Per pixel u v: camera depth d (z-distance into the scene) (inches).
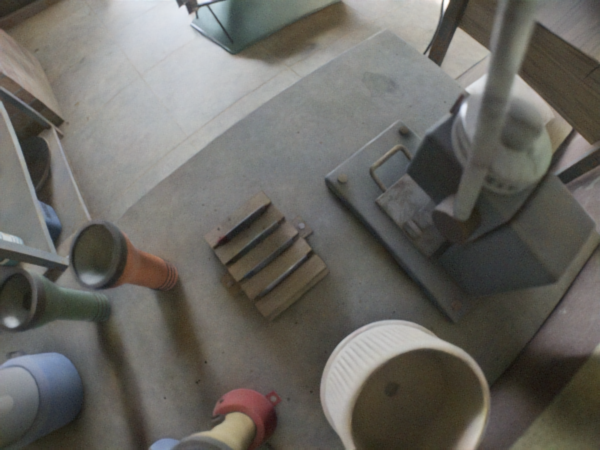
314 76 19.69
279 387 15.02
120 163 56.67
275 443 14.21
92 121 60.33
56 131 57.34
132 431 14.48
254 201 16.61
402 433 12.94
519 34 4.01
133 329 16.07
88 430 14.49
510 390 12.81
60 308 11.84
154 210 17.82
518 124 7.19
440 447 10.22
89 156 57.82
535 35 20.77
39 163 52.64
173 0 70.18
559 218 8.57
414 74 19.47
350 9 64.64
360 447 10.85
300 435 14.28
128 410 14.82
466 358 9.47
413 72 19.52
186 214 17.64
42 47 70.02
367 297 15.98
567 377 10.40
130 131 58.53
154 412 14.79
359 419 13.29
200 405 14.88
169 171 55.41
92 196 55.25
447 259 14.22
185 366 15.46
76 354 15.74
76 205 49.76
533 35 20.90
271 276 15.56
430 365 13.75
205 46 63.49
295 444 14.16
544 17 20.01
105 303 15.86
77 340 15.97
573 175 27.19
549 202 8.73
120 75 63.40
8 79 46.06
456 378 11.97
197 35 64.83
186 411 14.80
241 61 61.37
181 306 16.31
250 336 15.76
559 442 8.57
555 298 15.17
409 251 15.60
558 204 8.69
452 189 10.37
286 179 17.86
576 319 12.76
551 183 8.89
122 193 54.97
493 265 10.98
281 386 15.03
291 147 18.37
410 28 62.35
